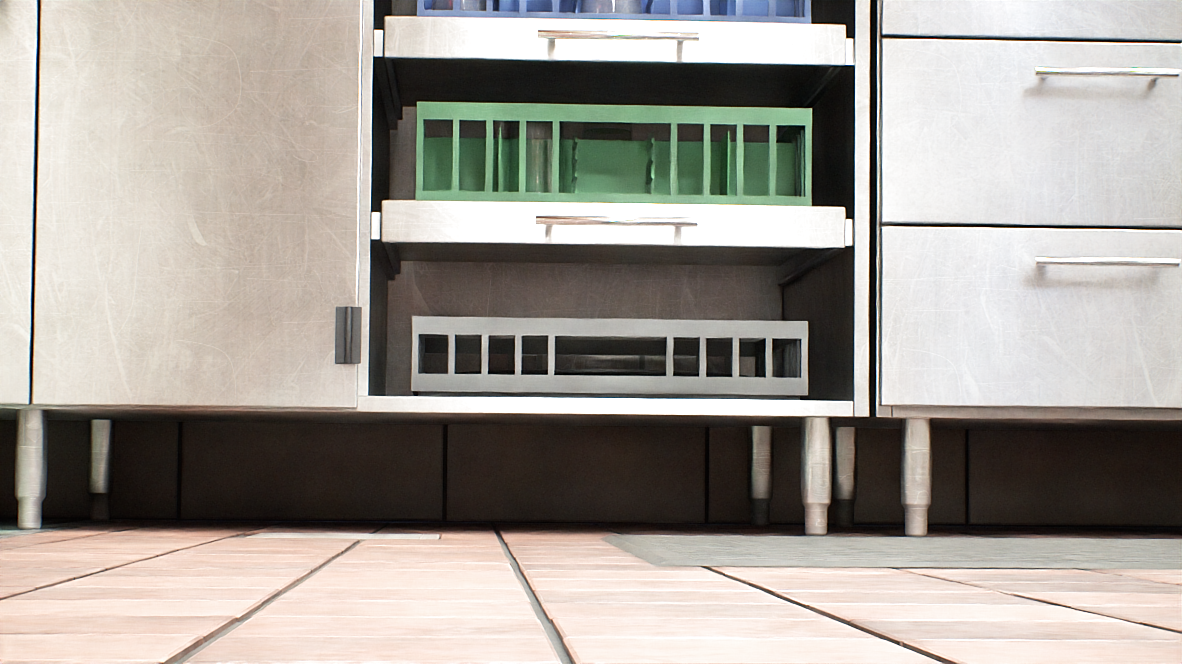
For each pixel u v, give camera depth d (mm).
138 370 3017
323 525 3484
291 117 3045
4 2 3033
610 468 3798
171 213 3030
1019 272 3084
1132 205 3097
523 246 3395
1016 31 3101
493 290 3760
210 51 3044
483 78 3391
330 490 3773
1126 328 3088
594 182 3220
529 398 3064
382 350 3550
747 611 1382
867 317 3093
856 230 3098
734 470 3809
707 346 3618
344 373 3031
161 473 3760
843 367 3174
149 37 3041
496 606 1409
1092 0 3109
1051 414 3099
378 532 3125
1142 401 3084
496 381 3105
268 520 3768
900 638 1165
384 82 3294
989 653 1068
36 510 3062
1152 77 3067
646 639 1136
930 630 1227
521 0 3123
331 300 3035
